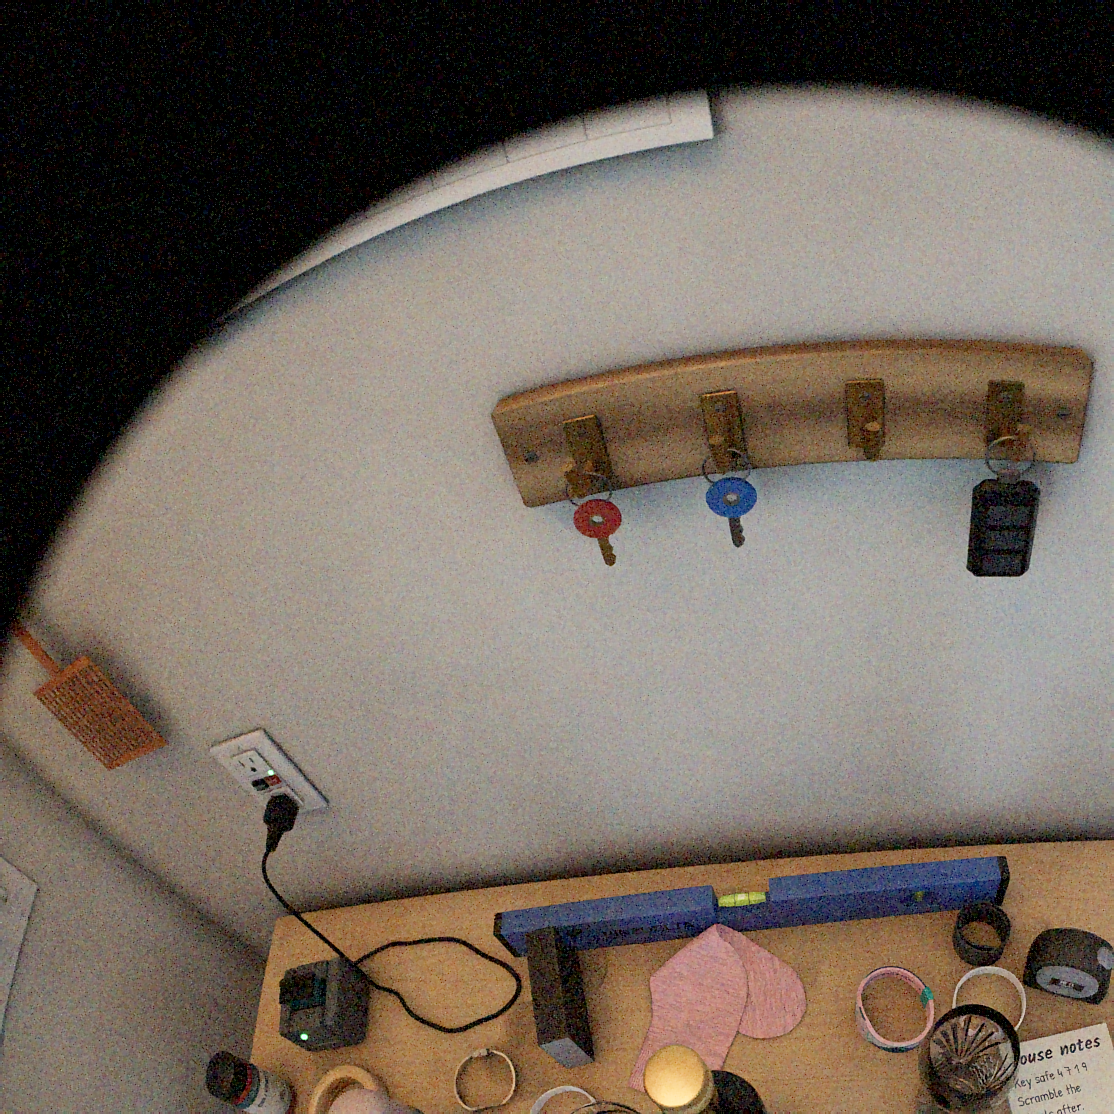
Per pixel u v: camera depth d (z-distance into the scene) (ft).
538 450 1.048
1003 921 2.155
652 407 1.004
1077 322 0.887
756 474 1.210
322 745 1.741
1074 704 1.826
